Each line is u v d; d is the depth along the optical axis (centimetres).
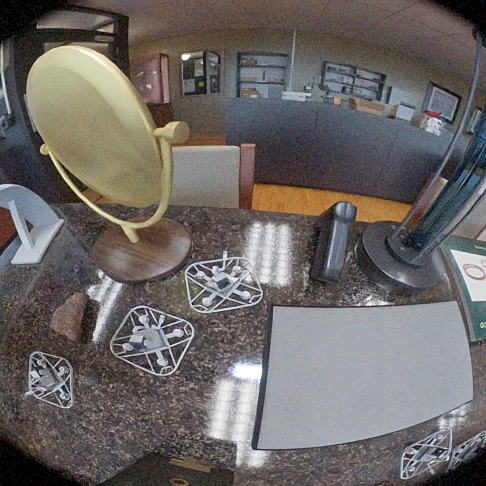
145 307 21.2
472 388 9.3
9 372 9.3
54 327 15.4
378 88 195.9
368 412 11.3
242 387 15.8
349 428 10.1
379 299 23.9
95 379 13.9
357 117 114.2
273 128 134.5
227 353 18.8
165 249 27.2
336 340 18.6
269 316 21.3
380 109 108.7
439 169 15.6
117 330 18.3
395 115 108.1
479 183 11.5
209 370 17.1
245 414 13.2
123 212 36.6
